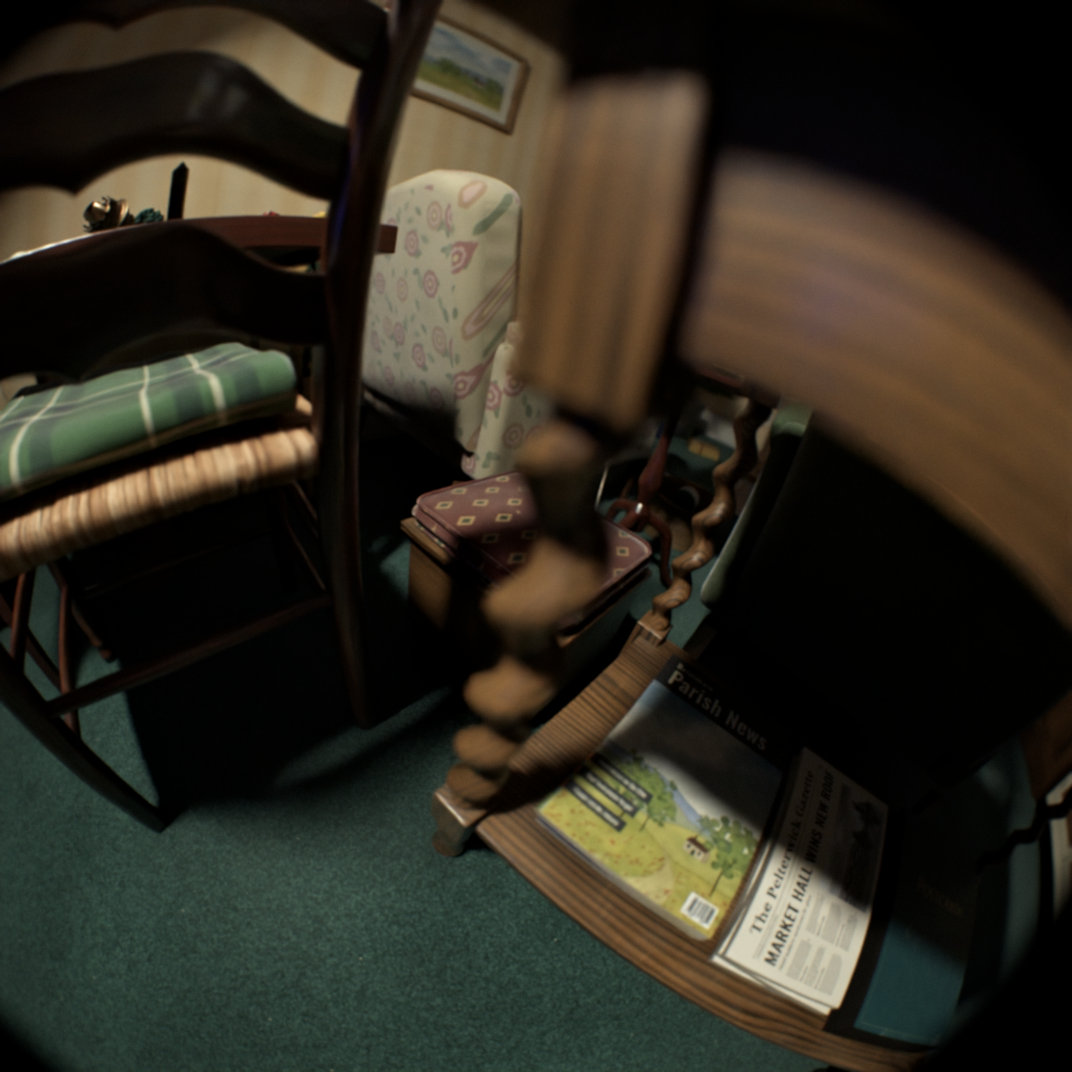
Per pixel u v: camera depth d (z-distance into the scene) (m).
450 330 0.709
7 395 0.470
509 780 0.334
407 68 0.124
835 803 0.270
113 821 0.300
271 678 0.595
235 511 0.975
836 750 0.565
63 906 0.146
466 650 0.605
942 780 0.281
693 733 0.367
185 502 0.239
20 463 0.140
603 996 0.248
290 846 0.380
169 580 0.717
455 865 0.406
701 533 0.428
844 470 0.356
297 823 0.410
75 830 0.252
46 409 0.201
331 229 0.201
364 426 1.448
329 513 0.342
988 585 0.206
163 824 0.331
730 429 2.572
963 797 0.341
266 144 0.123
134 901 0.222
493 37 0.636
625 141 0.056
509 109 0.927
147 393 0.233
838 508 0.381
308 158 0.149
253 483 0.274
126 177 0.409
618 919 0.220
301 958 0.255
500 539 0.525
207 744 0.464
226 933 0.248
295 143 0.135
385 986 0.249
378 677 0.646
